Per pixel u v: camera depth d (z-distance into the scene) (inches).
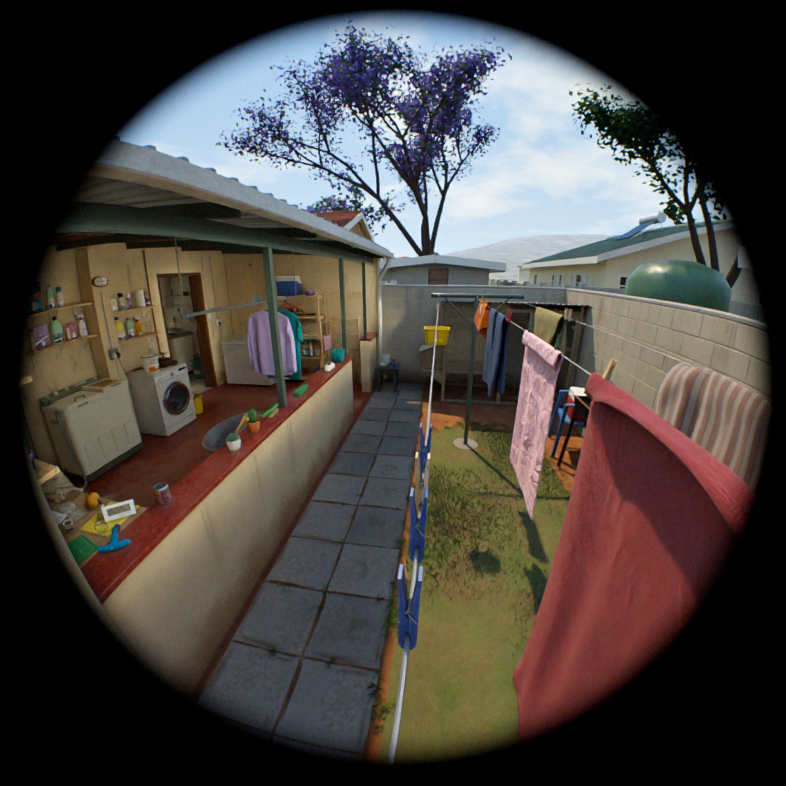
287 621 72.70
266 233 84.61
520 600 78.05
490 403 204.01
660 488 20.03
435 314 227.71
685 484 17.67
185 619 55.17
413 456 145.73
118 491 115.76
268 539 89.42
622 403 23.61
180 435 162.54
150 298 170.20
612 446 27.06
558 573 34.53
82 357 132.47
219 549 67.16
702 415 32.60
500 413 191.79
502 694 56.75
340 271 155.13
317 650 66.31
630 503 23.44
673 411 36.81
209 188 43.28
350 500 116.94
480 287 217.88
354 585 83.32
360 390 229.58
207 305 220.05
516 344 226.76
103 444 124.41
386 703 56.02
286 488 100.62
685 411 34.83
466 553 93.68
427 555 92.43
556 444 143.70
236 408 197.80
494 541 97.58
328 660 64.26
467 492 121.35
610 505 26.74
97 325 132.31
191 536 58.52
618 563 23.90
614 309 148.31
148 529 50.27
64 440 111.81
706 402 32.03
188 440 157.68
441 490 122.57
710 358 87.41
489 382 89.70
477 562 90.45
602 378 28.75
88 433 117.49
